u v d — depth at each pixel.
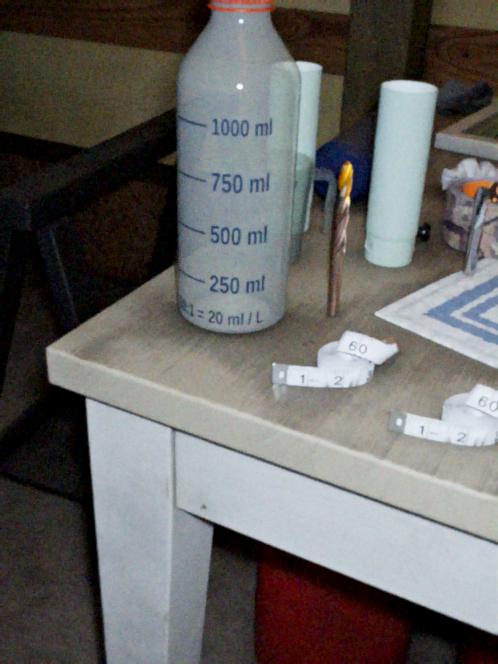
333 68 1.951
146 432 0.637
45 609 1.408
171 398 0.580
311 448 0.537
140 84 2.237
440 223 0.882
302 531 0.610
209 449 0.620
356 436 0.535
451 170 0.957
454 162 1.083
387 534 0.571
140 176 2.367
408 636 1.202
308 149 0.799
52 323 2.313
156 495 0.664
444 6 1.774
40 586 1.454
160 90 2.214
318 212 0.899
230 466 0.617
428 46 1.823
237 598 1.445
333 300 0.676
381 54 1.743
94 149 1.269
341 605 1.174
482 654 1.179
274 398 0.571
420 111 0.702
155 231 2.430
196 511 0.658
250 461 0.605
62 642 1.348
